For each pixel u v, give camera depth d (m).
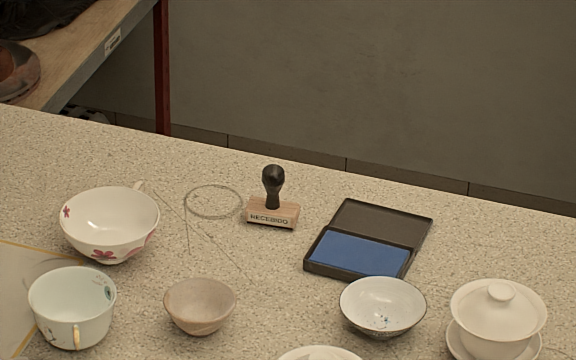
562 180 3.154
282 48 3.197
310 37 3.157
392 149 3.255
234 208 1.624
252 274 1.522
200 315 1.446
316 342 1.430
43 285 1.422
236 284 1.506
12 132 1.748
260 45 3.211
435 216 1.622
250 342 1.427
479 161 3.197
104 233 1.550
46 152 1.712
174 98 3.370
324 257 1.528
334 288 1.505
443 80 3.110
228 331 1.441
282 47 3.195
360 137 3.264
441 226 1.606
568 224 1.616
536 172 3.164
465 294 1.410
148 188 1.653
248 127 3.349
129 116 3.444
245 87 3.288
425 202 1.645
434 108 3.158
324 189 1.662
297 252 1.557
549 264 1.551
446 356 1.417
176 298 1.436
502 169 3.189
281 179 1.561
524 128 3.111
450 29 3.034
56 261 1.529
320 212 1.622
